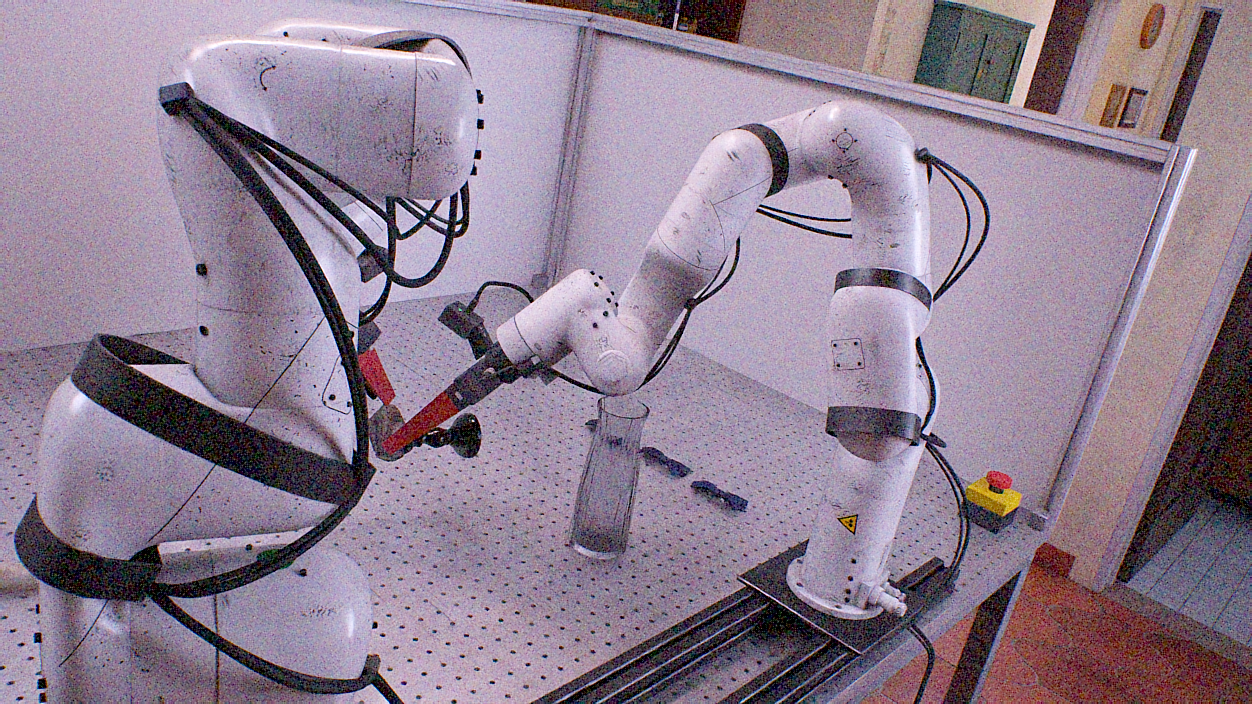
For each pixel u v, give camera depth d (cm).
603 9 314.3
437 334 190.7
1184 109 615.1
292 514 51.7
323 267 49.7
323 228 50.0
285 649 52.1
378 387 111.8
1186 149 137.1
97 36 143.5
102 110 147.9
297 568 54.3
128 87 149.4
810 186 183.0
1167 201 139.8
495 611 112.6
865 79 169.1
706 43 190.5
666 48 201.0
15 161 141.7
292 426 50.2
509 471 144.4
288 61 52.1
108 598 48.0
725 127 194.0
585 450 155.3
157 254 162.8
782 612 121.0
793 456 167.3
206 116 47.1
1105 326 148.3
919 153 101.1
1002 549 148.9
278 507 50.9
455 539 125.0
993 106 154.8
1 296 147.1
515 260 224.7
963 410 169.1
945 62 357.1
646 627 114.9
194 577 52.0
